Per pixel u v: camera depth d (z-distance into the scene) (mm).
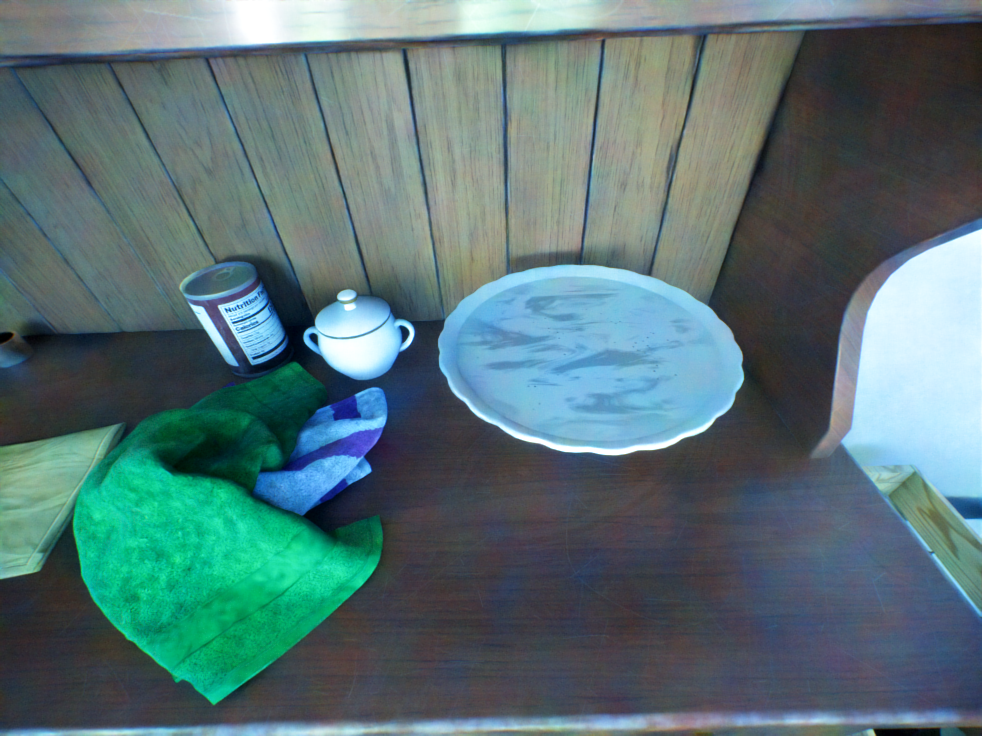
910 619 283
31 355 542
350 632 289
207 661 267
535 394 325
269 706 260
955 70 248
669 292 420
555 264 512
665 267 517
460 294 539
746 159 434
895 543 321
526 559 322
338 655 279
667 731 253
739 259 480
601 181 447
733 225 482
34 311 548
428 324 562
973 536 647
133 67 375
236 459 320
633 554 322
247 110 399
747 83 389
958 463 841
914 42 272
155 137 413
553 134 416
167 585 294
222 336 452
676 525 338
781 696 255
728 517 342
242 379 492
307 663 276
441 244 493
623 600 298
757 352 452
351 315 439
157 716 258
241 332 453
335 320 436
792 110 386
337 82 385
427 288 533
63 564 332
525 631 286
